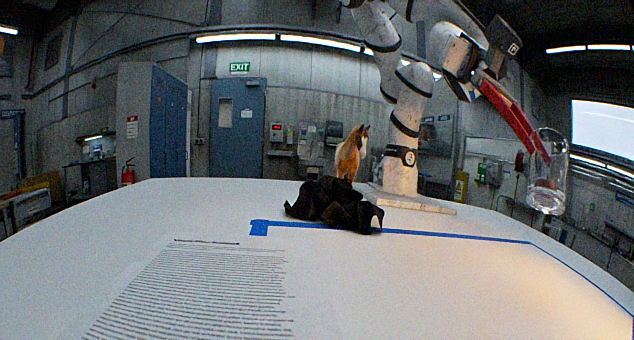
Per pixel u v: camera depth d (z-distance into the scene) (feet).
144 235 0.909
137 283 0.571
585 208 7.719
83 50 10.135
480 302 0.565
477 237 1.275
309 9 10.912
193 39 11.189
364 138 1.161
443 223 1.538
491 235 1.382
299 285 0.654
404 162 2.110
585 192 7.581
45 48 9.005
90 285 0.515
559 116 9.740
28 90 9.377
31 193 3.751
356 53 11.790
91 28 9.663
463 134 13.129
